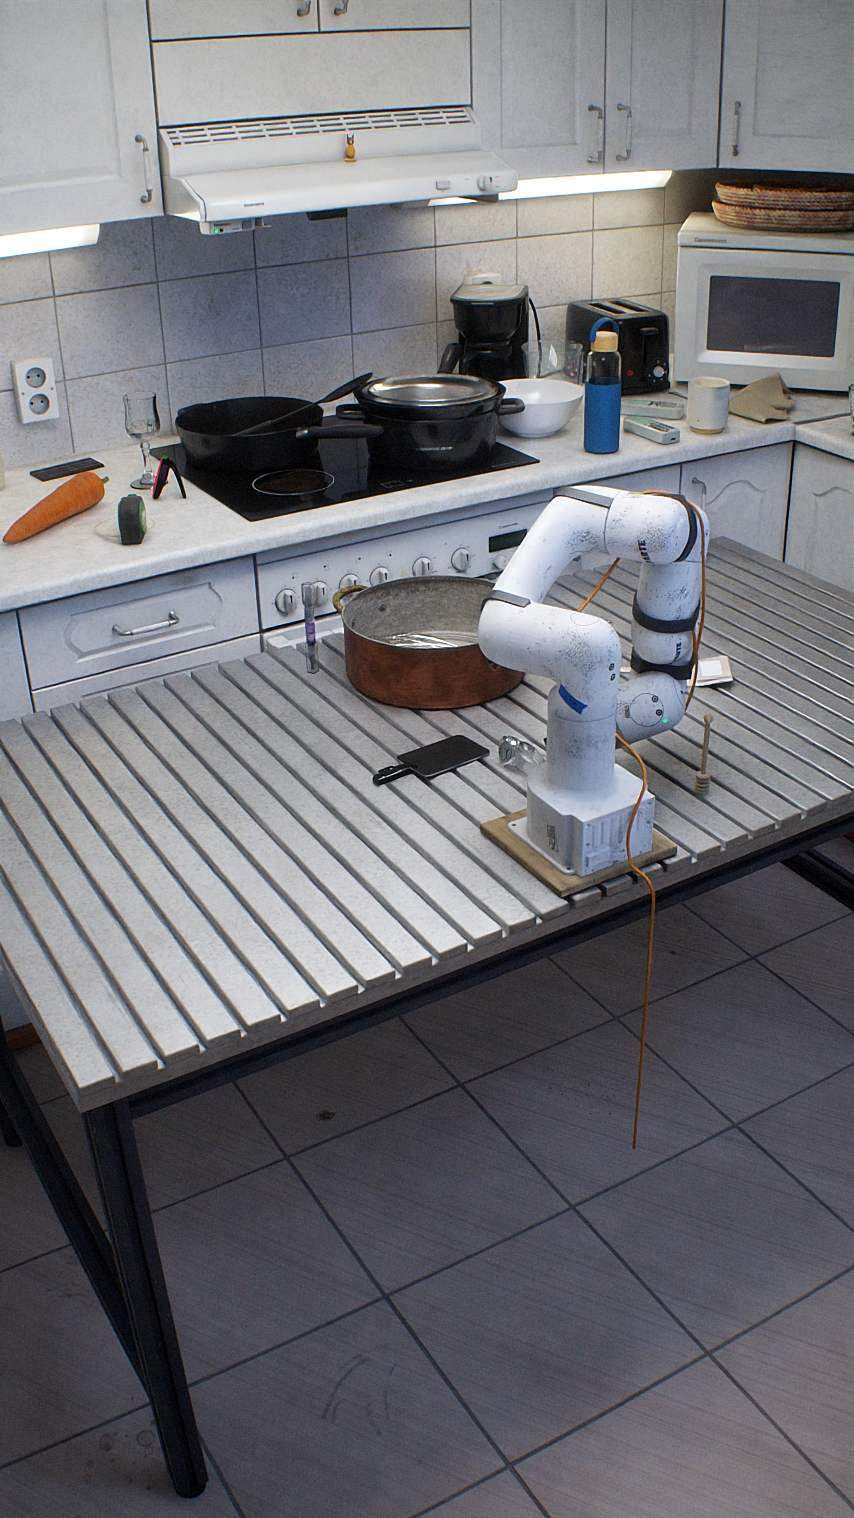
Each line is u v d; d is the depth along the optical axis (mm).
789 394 2927
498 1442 1771
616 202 3015
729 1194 2150
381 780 1821
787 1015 2529
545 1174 2202
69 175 2097
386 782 1817
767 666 2100
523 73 2414
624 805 1586
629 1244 2068
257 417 2691
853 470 2652
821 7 2517
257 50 2158
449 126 2352
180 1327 1946
